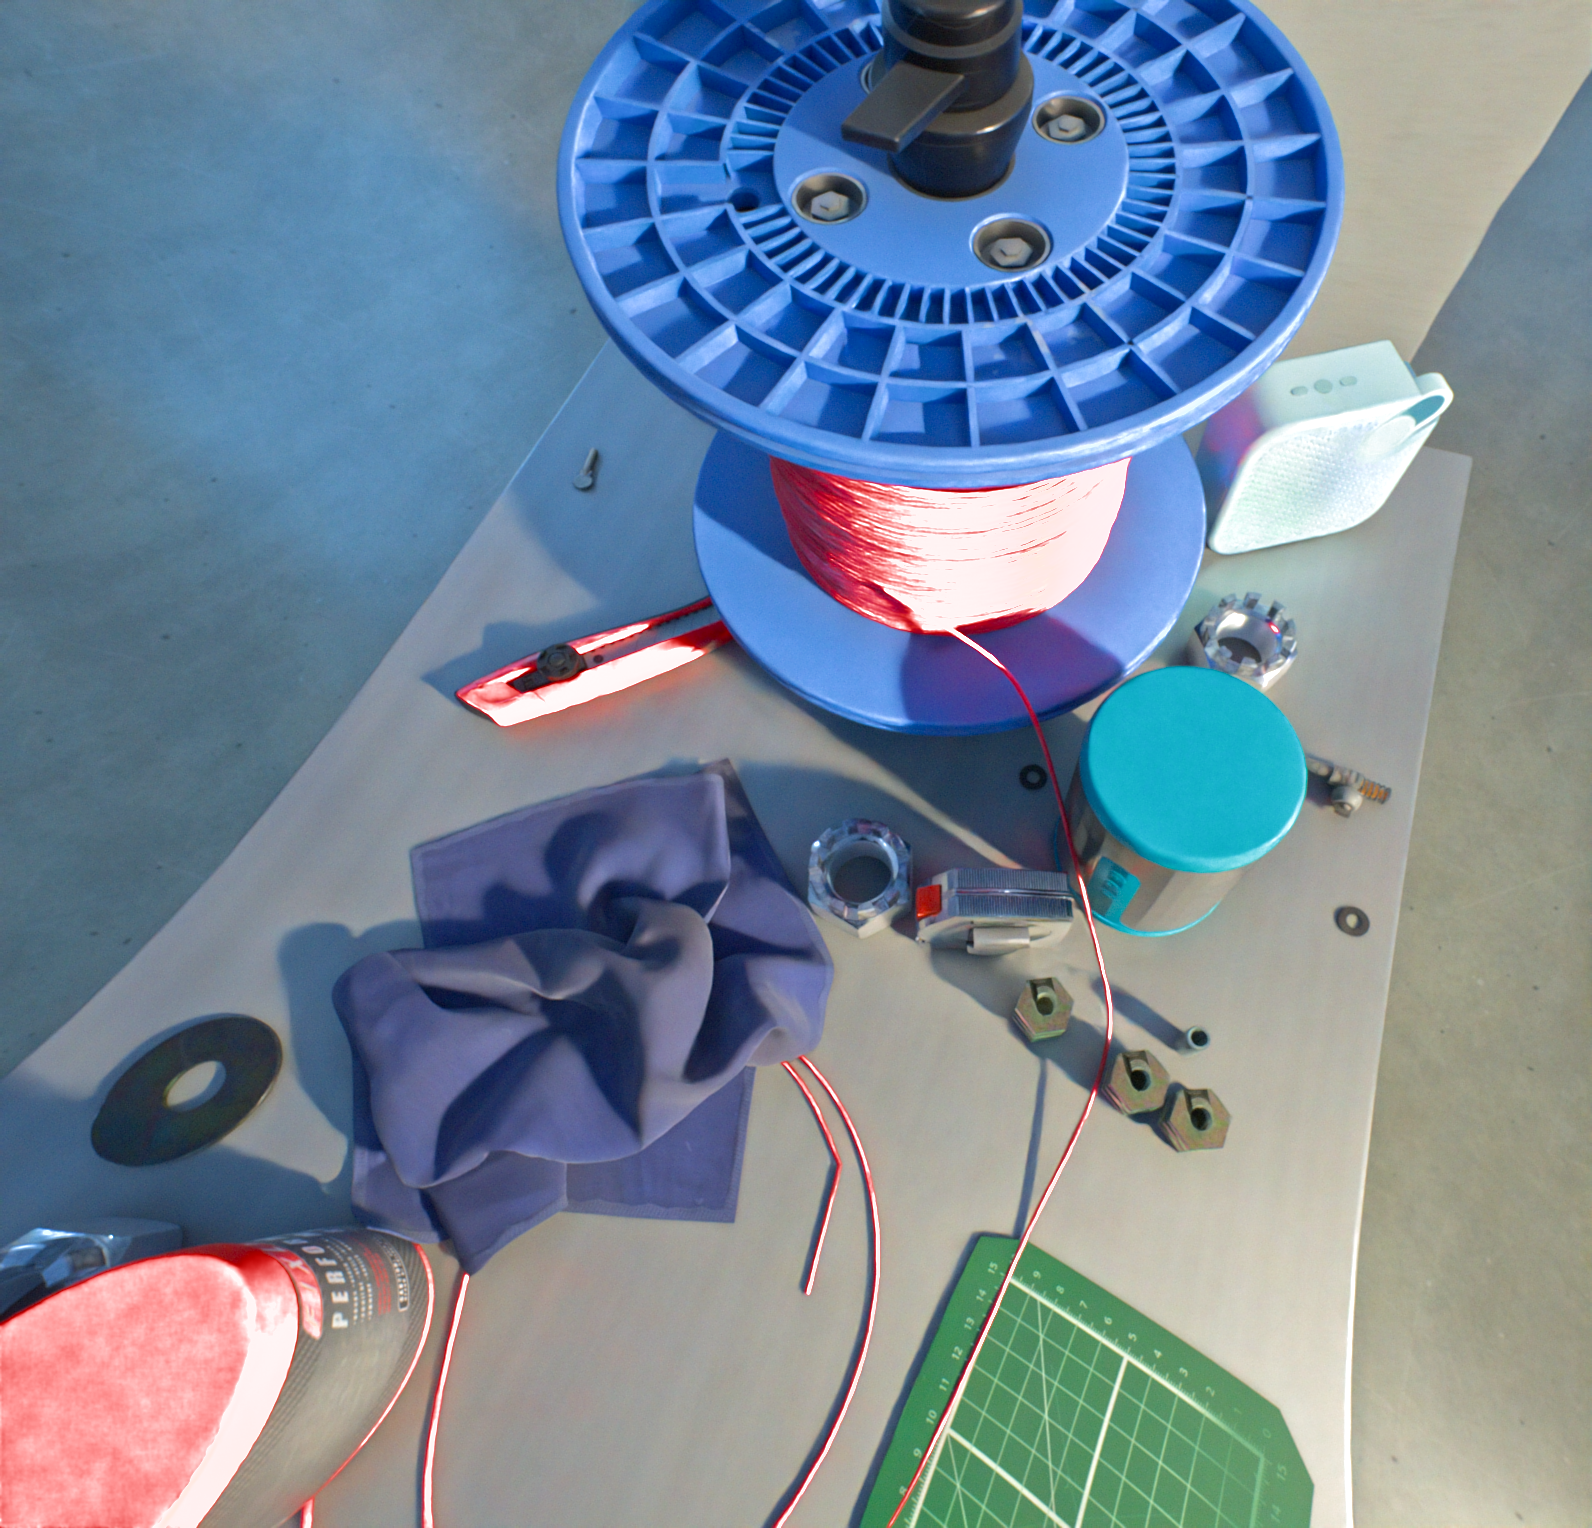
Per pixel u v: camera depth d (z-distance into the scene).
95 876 1.224
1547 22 0.922
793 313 0.298
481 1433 0.370
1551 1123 1.103
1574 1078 1.124
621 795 0.471
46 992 1.170
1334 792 0.468
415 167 1.787
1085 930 0.446
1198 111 0.335
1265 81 0.335
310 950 0.442
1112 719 0.369
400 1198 0.396
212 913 0.450
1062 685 0.425
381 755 0.484
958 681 0.426
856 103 0.331
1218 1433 0.366
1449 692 1.340
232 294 1.641
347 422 1.539
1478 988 1.165
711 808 0.461
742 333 0.289
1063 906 0.394
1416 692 0.502
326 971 0.438
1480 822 1.256
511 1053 0.410
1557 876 1.226
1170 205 0.311
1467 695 1.338
